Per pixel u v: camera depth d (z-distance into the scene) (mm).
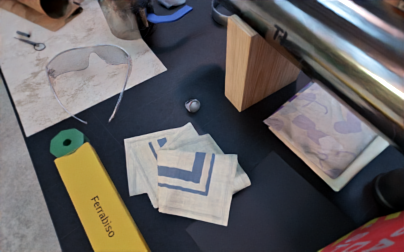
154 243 330
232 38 335
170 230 339
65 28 561
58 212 353
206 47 526
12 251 1062
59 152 377
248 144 405
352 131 401
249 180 357
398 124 216
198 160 359
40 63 505
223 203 344
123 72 490
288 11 265
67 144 397
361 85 229
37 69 496
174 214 338
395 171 336
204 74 486
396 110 213
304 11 253
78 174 358
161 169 356
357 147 378
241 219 341
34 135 419
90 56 514
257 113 437
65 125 428
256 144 405
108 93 463
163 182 348
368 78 222
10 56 515
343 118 414
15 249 1065
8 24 568
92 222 324
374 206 352
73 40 540
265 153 397
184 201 343
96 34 550
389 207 342
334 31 236
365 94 229
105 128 424
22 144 1325
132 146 404
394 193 325
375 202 355
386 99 216
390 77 211
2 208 1154
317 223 337
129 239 313
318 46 249
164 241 332
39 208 1151
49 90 468
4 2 602
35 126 427
